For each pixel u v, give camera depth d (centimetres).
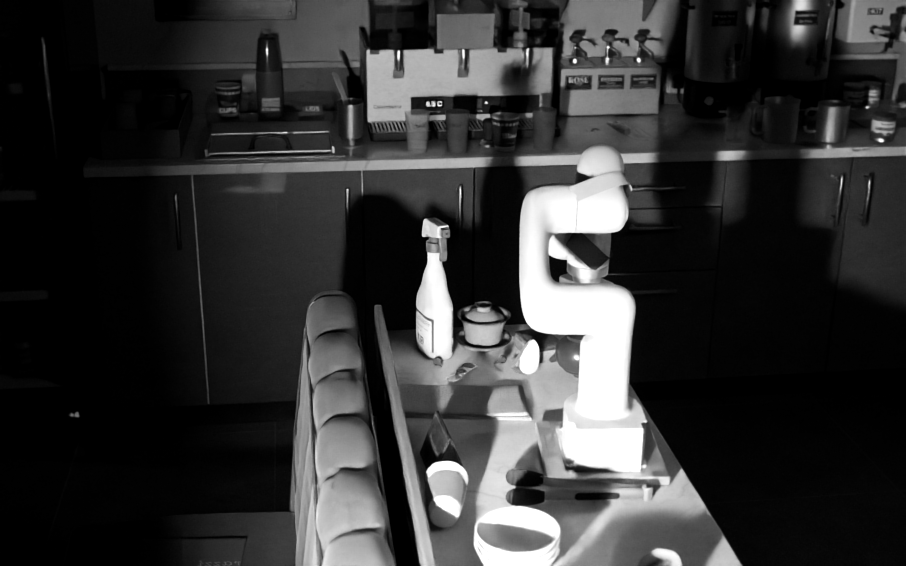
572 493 183.2
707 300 387.8
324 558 160.6
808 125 401.5
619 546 173.1
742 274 386.3
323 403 199.7
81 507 338.9
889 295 396.8
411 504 174.3
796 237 384.4
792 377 410.8
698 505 183.8
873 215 385.5
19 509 337.6
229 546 243.3
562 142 375.9
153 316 362.9
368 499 169.5
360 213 360.7
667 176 370.6
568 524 178.4
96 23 393.7
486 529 165.2
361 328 374.0
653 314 386.8
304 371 235.9
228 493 346.9
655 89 410.2
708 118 409.1
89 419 377.6
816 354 400.8
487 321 232.9
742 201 377.2
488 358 233.3
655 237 377.3
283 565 239.6
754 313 392.0
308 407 217.6
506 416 209.5
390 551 161.9
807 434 384.8
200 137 376.3
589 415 190.8
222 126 380.0
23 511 336.6
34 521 331.9
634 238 376.4
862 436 384.0
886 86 439.1
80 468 359.2
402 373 226.5
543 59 387.7
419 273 370.3
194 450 370.3
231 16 396.7
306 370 233.0
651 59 396.8
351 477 176.0
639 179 369.7
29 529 328.1
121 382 369.0
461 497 177.7
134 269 356.9
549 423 204.8
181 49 400.5
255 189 353.5
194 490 348.2
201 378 372.3
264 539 247.6
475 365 229.1
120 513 336.2
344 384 204.6
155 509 338.4
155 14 395.4
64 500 342.3
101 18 393.4
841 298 394.6
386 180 358.2
